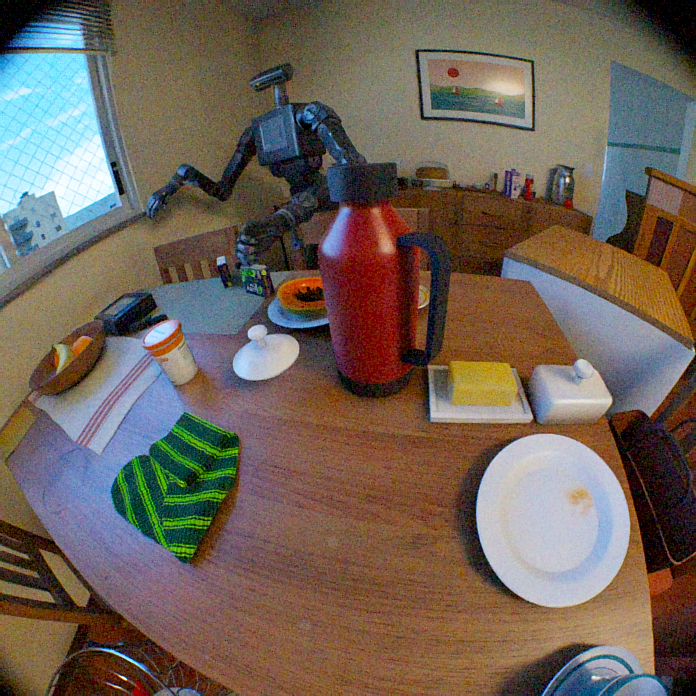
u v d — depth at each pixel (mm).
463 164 1549
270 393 390
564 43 615
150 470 296
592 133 1003
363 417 342
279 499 270
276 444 324
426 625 163
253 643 158
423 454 293
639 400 502
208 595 190
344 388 382
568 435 274
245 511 261
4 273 373
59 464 304
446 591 184
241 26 850
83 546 208
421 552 215
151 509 255
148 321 603
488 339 429
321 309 498
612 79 1020
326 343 464
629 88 882
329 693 124
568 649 109
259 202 1709
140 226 869
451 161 1560
